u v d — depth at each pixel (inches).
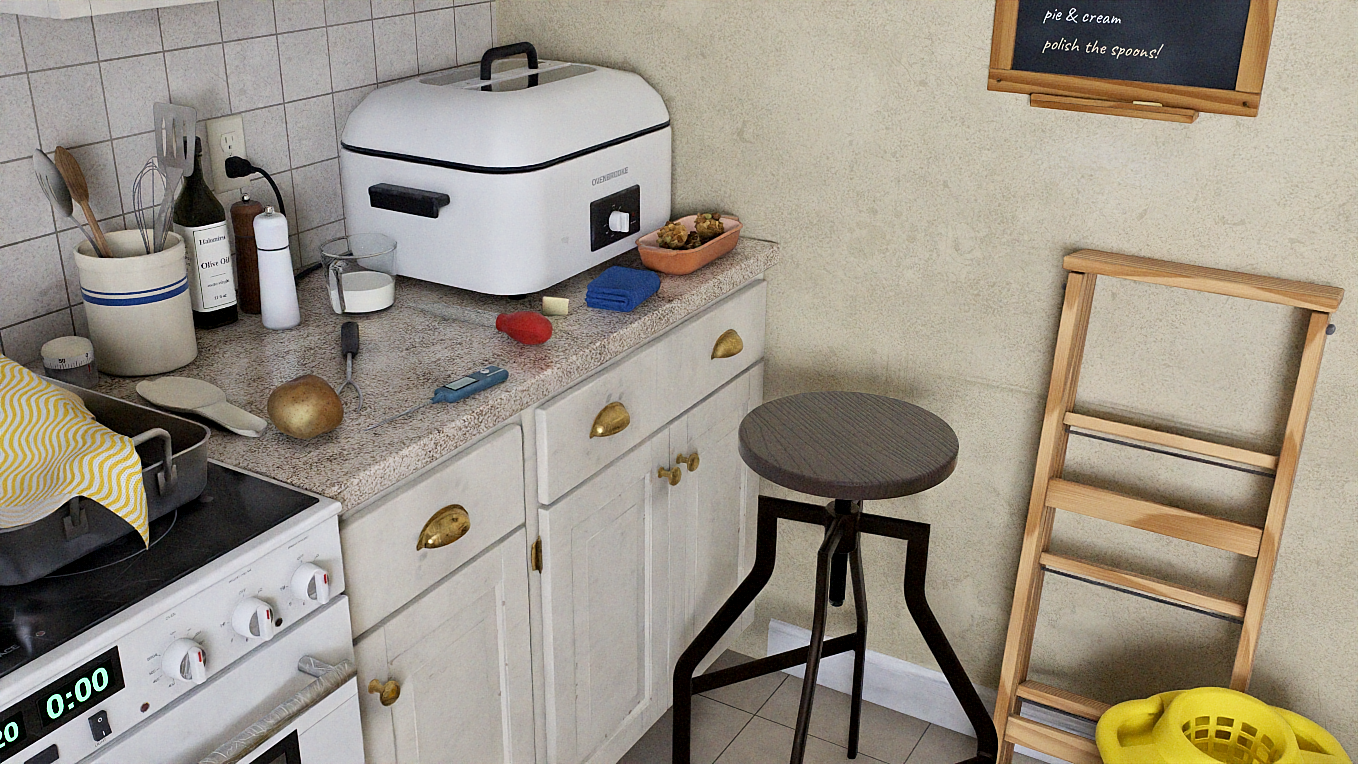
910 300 89.07
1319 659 82.74
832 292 91.96
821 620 74.43
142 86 72.61
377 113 79.17
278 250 73.43
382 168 79.07
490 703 72.35
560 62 88.24
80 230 71.09
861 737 97.61
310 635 55.72
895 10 82.89
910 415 77.67
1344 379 76.42
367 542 60.08
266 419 63.43
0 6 56.59
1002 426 88.66
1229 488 82.06
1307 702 84.08
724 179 93.42
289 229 84.31
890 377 91.84
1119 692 90.81
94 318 67.23
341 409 61.22
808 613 102.56
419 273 80.67
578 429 74.17
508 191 75.53
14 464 49.97
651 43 92.80
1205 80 74.60
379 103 79.40
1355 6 69.88
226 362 70.22
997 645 94.63
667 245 85.73
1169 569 85.90
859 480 69.73
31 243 68.71
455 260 78.50
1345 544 79.53
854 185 88.37
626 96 84.44
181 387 66.21
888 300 89.92
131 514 48.54
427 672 66.42
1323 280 75.22
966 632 95.62
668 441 84.10
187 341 69.46
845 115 87.02
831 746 96.61
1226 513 82.69
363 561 60.11
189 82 75.27
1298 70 72.29
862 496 69.73
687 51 91.52
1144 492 85.03
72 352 65.48
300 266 85.82
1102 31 76.59
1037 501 81.12
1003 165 82.63
